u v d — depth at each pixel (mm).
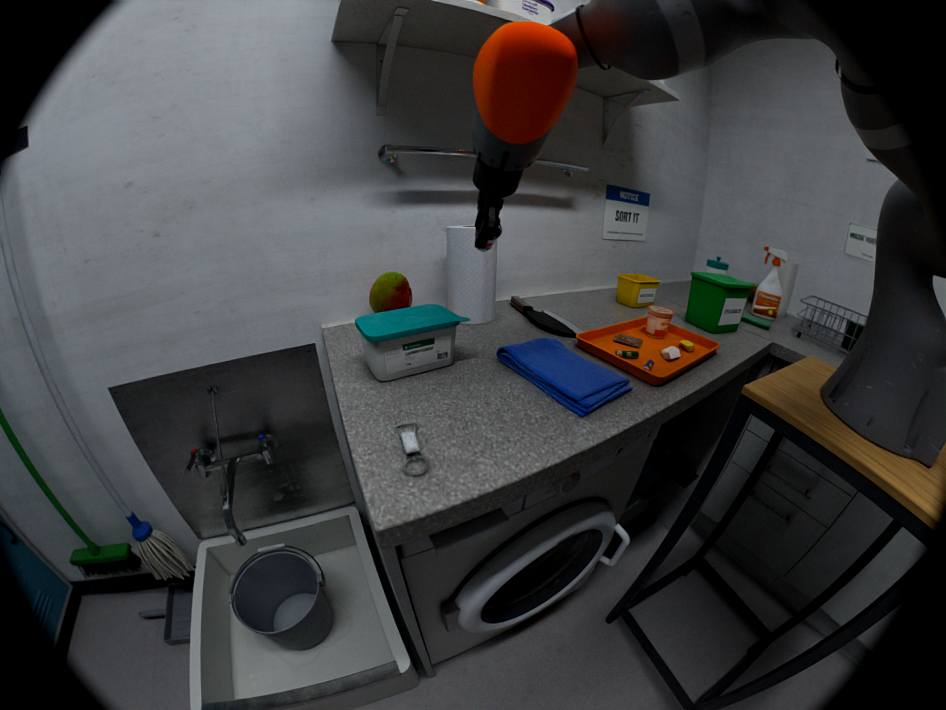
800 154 808
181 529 789
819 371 487
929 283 209
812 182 806
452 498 327
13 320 361
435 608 557
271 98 517
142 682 474
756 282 1169
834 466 291
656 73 256
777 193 963
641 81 667
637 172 1044
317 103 566
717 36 186
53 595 473
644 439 632
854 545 503
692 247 1394
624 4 200
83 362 505
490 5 507
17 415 414
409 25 482
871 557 348
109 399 569
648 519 1234
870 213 625
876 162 534
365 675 560
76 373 501
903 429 232
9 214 283
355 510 1041
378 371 533
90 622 556
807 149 772
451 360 596
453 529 442
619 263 1184
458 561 506
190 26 350
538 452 391
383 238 772
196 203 537
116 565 621
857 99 152
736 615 760
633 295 940
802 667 253
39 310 402
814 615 607
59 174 334
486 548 526
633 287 930
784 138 842
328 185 661
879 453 252
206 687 449
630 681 658
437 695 672
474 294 766
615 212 1069
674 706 551
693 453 1038
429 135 708
